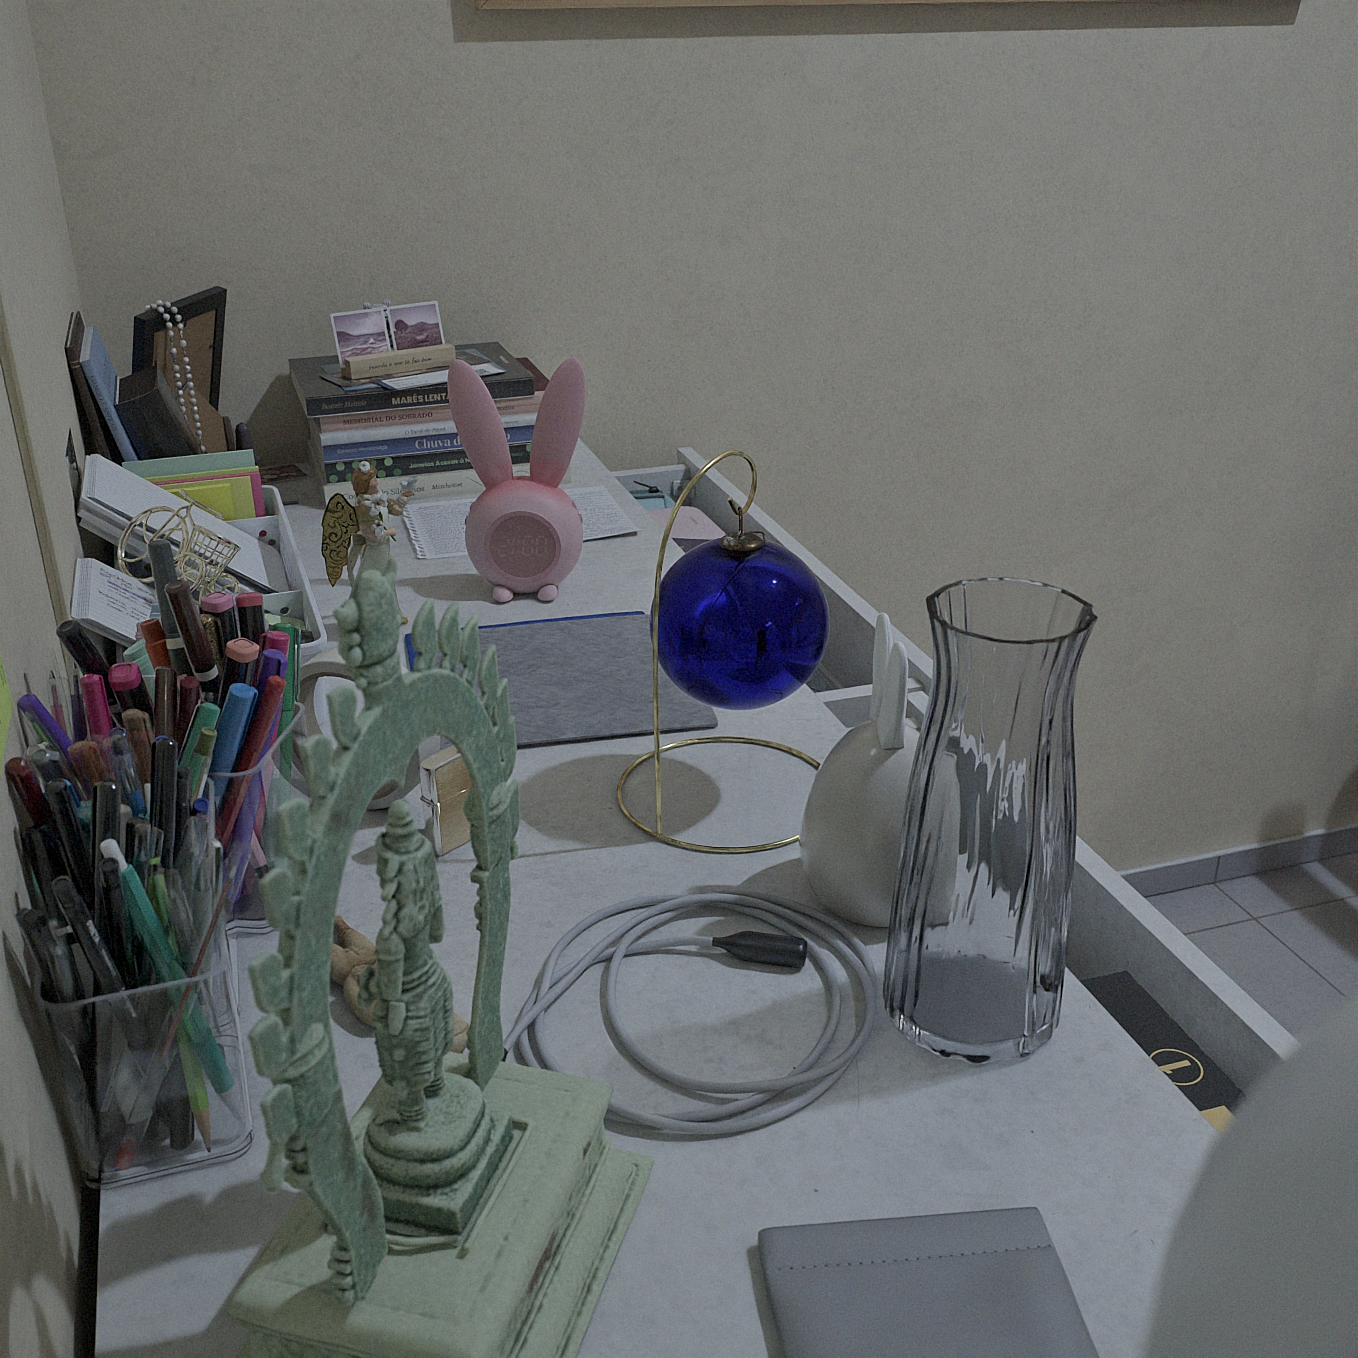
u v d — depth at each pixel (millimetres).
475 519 1089
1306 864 2140
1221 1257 120
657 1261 546
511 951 718
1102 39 1507
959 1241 543
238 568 1036
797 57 1416
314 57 1283
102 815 539
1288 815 2096
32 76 1157
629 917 743
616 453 1532
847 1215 566
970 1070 639
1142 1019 715
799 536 1644
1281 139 1623
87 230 1284
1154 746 1955
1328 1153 113
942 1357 493
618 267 1448
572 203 1407
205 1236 558
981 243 1562
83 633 648
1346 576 1934
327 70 1291
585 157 1393
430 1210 482
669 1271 542
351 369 1297
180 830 595
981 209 1545
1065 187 1565
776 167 1456
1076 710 1884
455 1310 460
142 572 1109
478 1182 493
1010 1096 625
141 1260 548
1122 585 1821
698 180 1437
